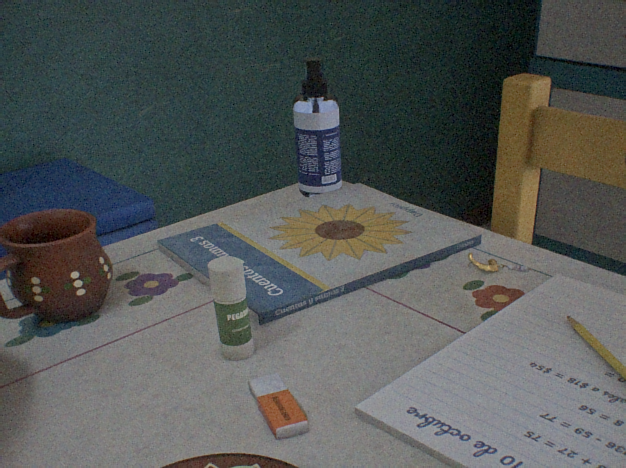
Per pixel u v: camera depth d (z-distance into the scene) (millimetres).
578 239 1916
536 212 1983
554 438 474
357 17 1739
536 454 461
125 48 1400
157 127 1510
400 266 690
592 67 1699
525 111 725
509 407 503
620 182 696
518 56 2202
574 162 722
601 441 470
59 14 1297
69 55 1336
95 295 627
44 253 589
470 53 2055
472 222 2375
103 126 1433
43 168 1321
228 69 1566
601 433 476
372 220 776
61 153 1399
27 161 1363
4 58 1266
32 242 647
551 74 1782
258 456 458
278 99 1683
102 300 647
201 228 773
